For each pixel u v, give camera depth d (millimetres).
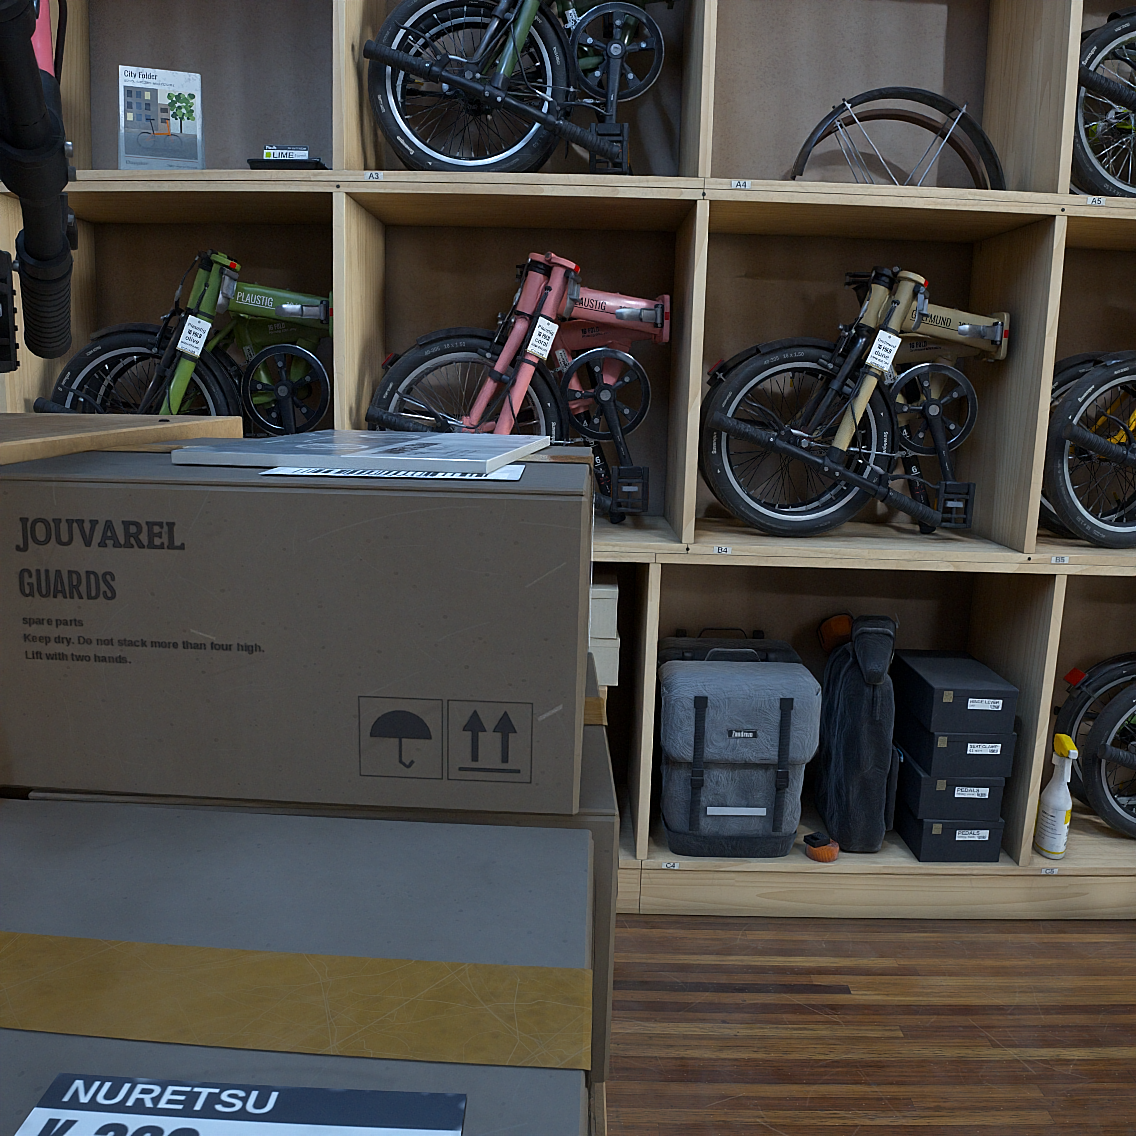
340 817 432
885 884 1989
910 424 2198
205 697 417
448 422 1856
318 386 2201
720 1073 1532
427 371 1903
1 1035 268
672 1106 1457
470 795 420
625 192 1749
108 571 409
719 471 1936
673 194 1748
